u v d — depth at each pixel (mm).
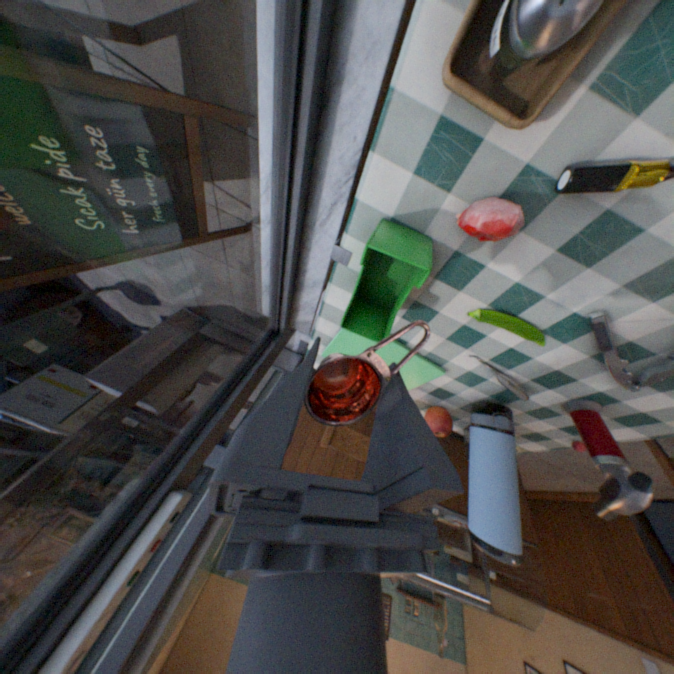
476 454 398
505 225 176
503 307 276
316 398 138
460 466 1974
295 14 263
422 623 2806
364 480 134
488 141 174
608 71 136
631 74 135
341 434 800
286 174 399
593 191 164
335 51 313
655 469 1683
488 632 2650
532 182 184
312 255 583
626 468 287
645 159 157
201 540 1191
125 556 411
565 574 2271
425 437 107
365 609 69
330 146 396
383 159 202
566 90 146
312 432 1729
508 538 326
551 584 2334
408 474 101
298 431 1698
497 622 2613
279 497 79
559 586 2273
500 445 380
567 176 167
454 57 137
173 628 1366
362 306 315
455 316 309
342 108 355
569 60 124
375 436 138
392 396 134
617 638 1824
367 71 318
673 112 140
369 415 1997
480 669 2566
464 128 173
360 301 321
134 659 921
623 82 138
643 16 121
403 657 2575
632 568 1914
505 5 111
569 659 2009
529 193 189
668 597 1704
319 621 63
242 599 2432
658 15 120
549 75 139
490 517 343
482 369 373
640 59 131
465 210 197
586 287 231
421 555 75
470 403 462
